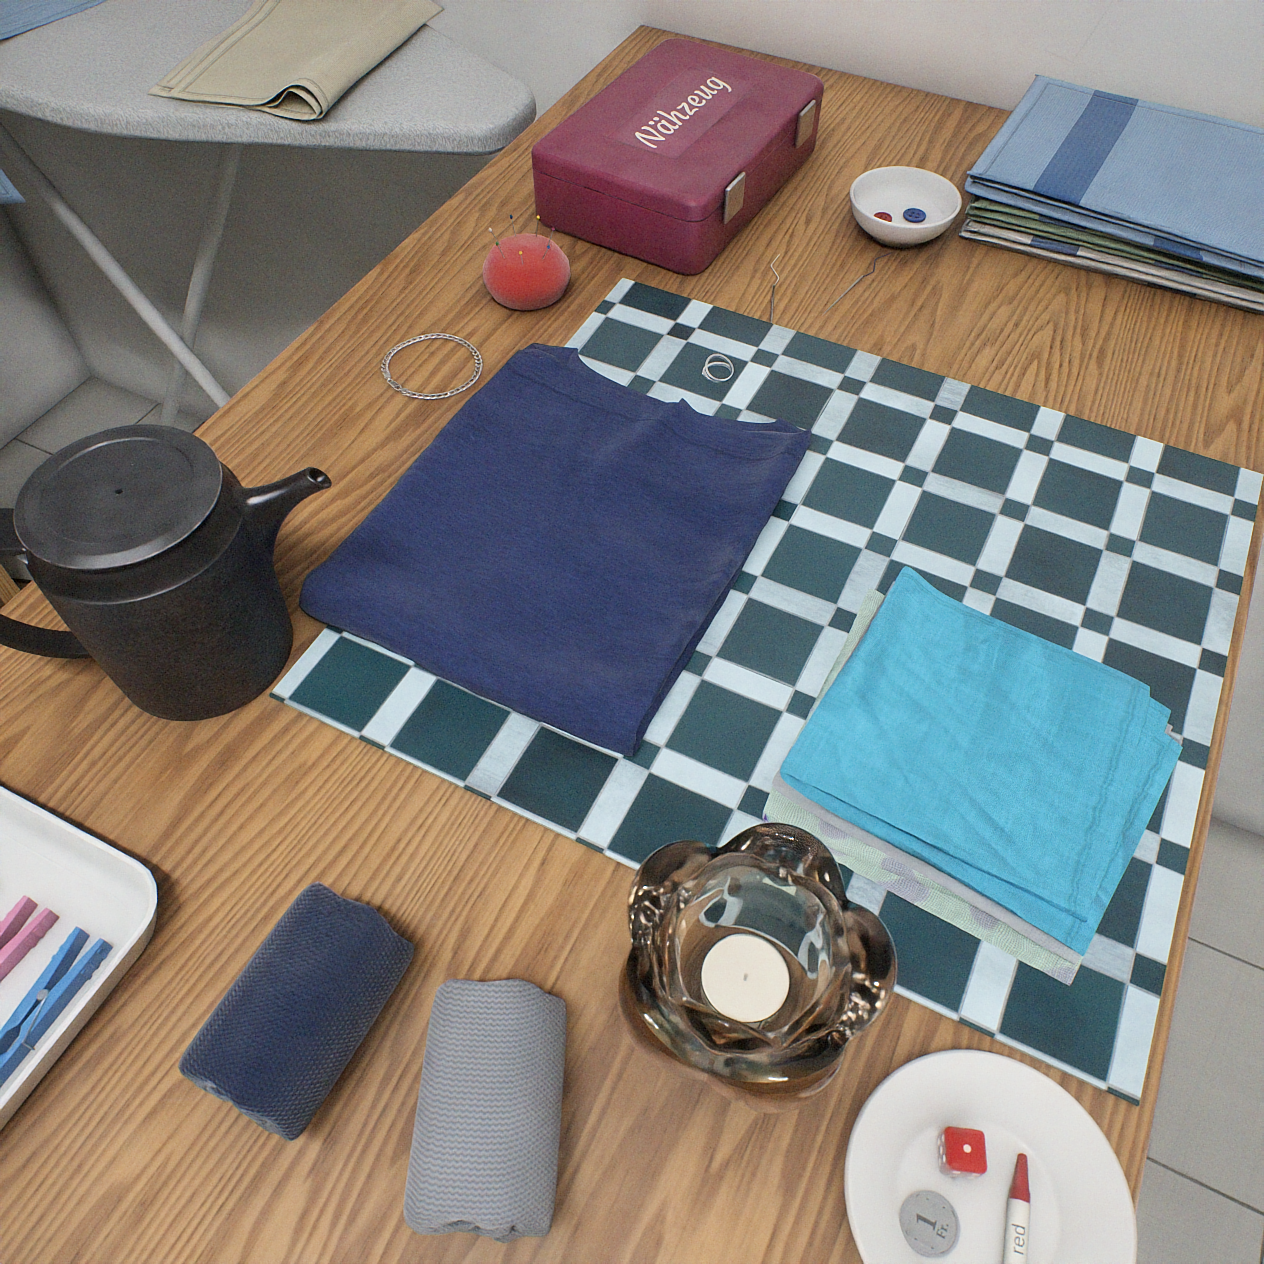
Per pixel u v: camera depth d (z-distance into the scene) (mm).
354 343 739
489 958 478
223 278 1652
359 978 428
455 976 473
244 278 1628
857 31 953
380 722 550
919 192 832
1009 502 648
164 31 1023
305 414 695
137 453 494
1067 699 546
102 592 463
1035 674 556
